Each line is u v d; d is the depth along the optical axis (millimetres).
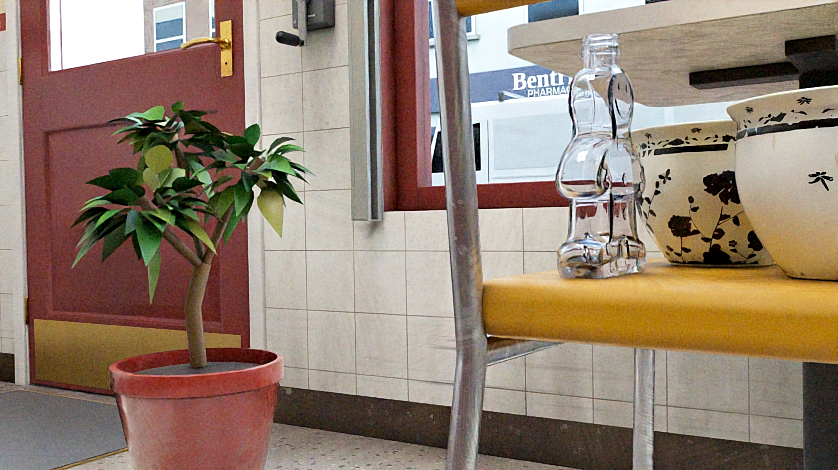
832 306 436
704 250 662
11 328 2778
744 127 537
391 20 1987
